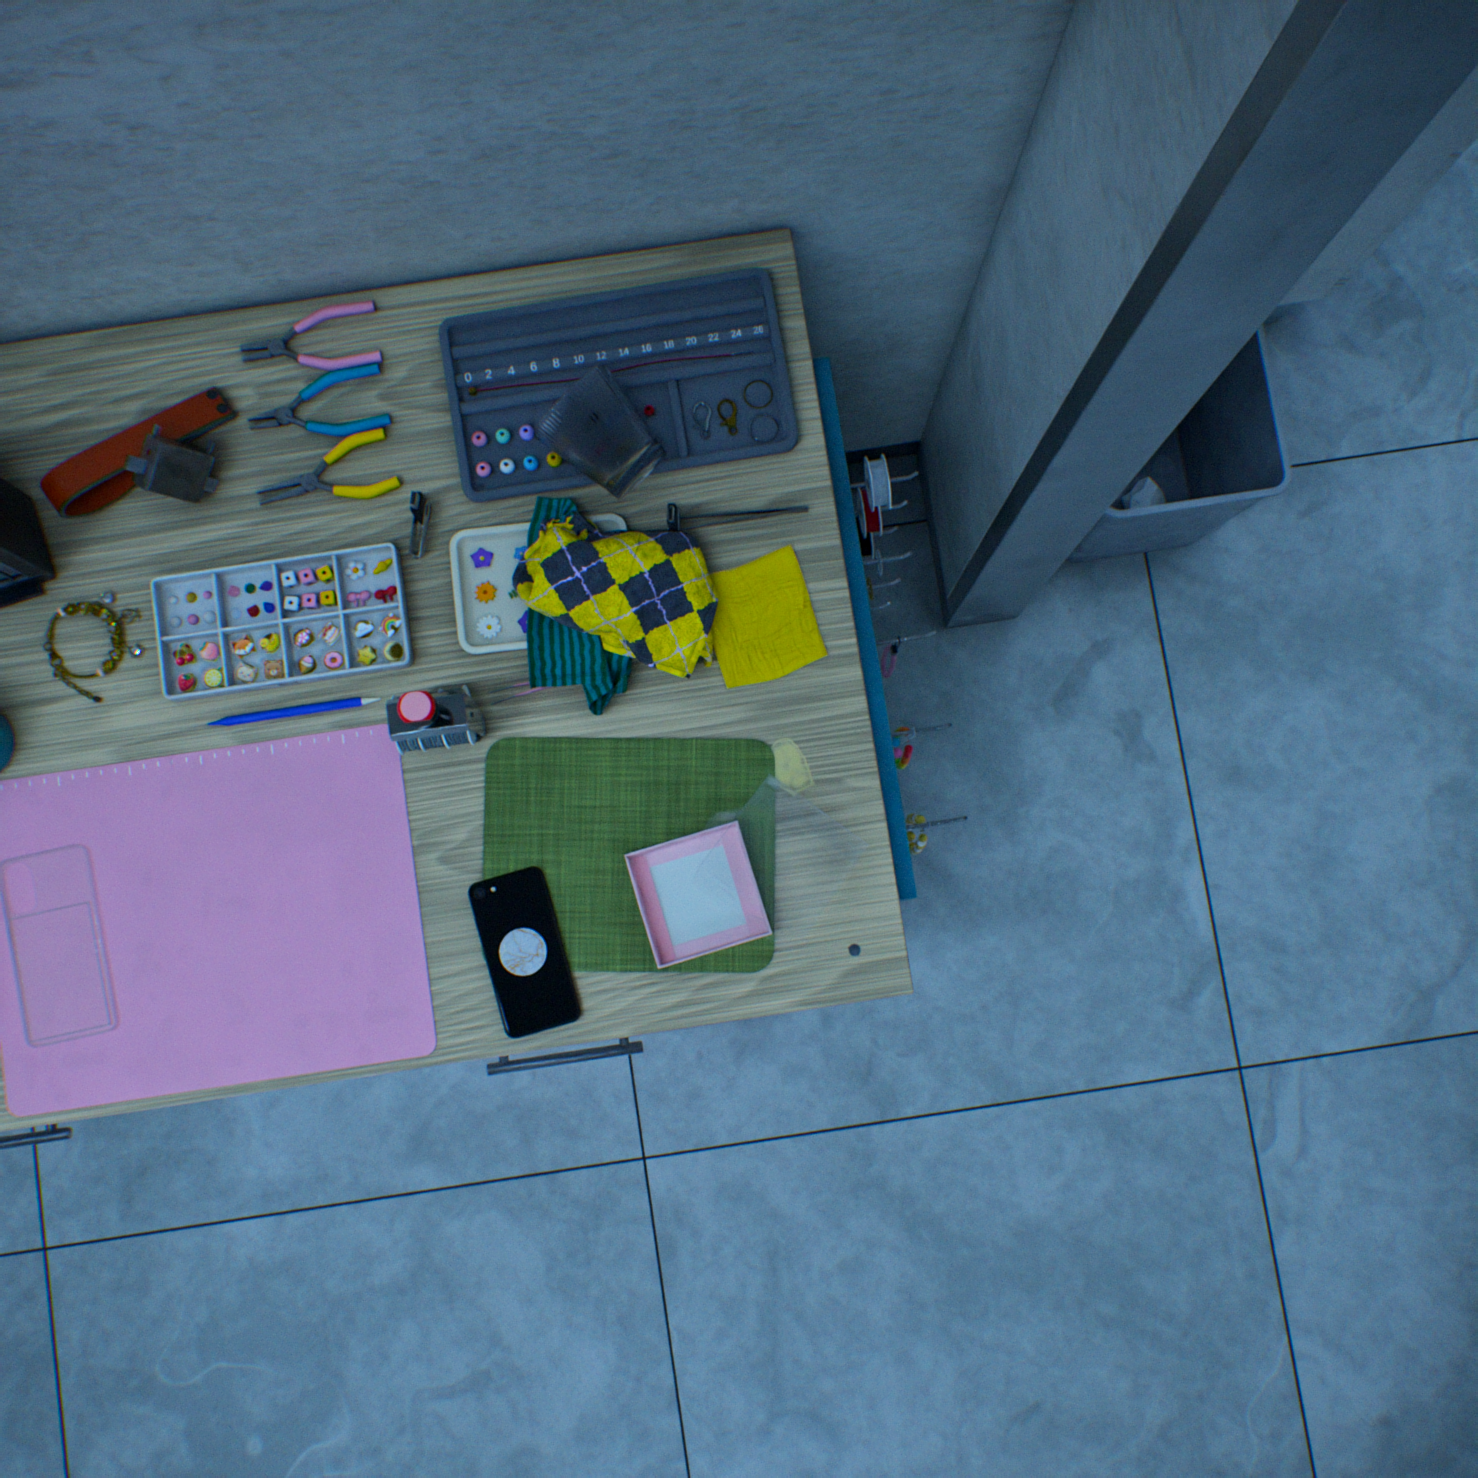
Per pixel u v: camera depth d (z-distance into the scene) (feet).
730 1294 6.712
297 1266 6.740
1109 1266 6.711
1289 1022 6.818
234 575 4.511
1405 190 5.919
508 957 4.346
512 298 4.608
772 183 4.370
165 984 4.393
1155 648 7.003
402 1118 6.805
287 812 4.443
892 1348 6.682
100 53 3.350
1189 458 7.000
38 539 4.470
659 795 4.436
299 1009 4.382
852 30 3.685
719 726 4.464
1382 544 7.046
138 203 3.976
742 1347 6.688
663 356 4.568
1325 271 6.613
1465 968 6.836
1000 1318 6.692
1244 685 6.981
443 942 4.404
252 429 4.561
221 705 4.483
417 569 4.522
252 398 4.582
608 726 4.467
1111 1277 6.706
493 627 4.485
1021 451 4.975
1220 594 7.027
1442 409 7.112
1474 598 7.015
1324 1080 6.789
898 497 7.089
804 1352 6.683
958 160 4.398
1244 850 6.901
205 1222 6.764
